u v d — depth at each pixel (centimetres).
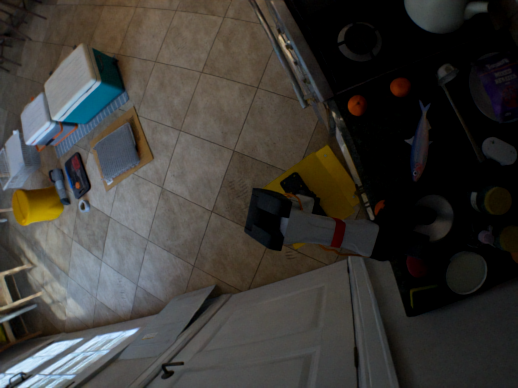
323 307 116.2
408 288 77.0
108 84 182.8
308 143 168.8
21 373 142.9
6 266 297.5
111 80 186.8
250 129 178.1
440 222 69.3
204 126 187.1
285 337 102.1
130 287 225.4
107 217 223.3
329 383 65.1
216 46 177.4
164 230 206.7
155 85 194.8
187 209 198.5
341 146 147.8
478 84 63.1
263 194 50.1
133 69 199.2
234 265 193.2
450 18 54.7
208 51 179.5
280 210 46.1
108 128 211.5
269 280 187.0
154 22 189.2
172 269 209.1
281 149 174.0
